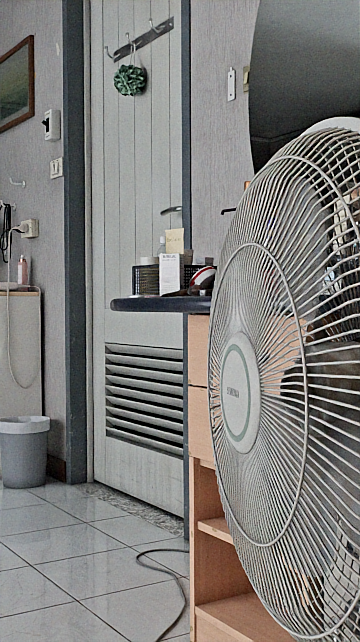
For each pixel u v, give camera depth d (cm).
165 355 265.8
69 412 306.1
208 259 196.5
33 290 337.9
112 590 193.4
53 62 315.1
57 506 274.1
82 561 215.3
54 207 316.8
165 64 259.4
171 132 256.9
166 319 260.8
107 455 300.0
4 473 303.4
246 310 64.9
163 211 249.2
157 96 264.2
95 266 305.9
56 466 315.8
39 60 327.6
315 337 66.4
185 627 171.1
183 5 230.7
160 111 262.6
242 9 207.2
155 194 266.4
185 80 230.5
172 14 255.1
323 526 70.6
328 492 70.5
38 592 192.3
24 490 297.9
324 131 62.3
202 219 225.2
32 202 337.1
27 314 323.3
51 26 316.2
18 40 348.0
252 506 64.7
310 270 69.4
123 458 288.8
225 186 215.2
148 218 270.8
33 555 220.7
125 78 264.7
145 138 271.6
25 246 345.1
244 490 66.2
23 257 335.3
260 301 61.9
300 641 64.9
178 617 175.2
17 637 166.4
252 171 204.8
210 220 221.7
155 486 269.0
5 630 170.0
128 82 265.9
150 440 271.4
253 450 63.2
